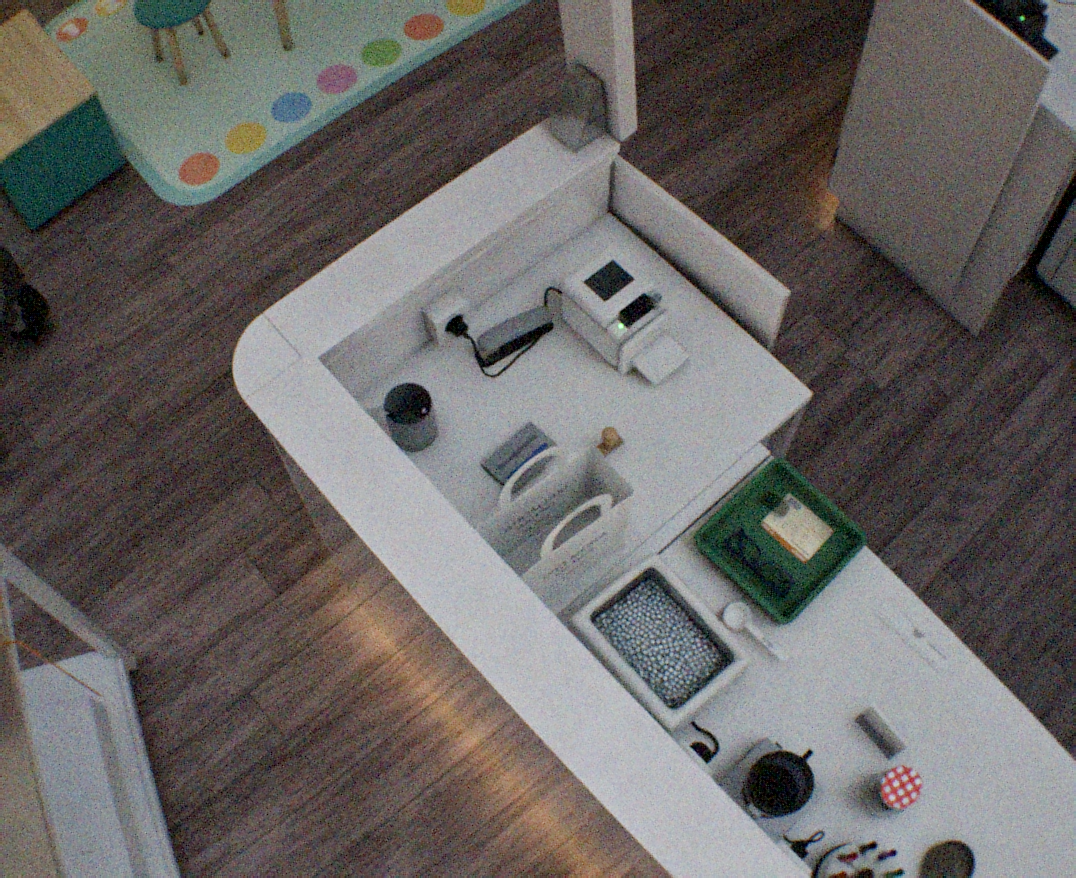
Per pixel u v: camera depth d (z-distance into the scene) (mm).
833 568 1786
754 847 1397
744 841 1401
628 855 1716
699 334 1992
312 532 2813
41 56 3121
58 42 3676
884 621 1747
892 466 2847
